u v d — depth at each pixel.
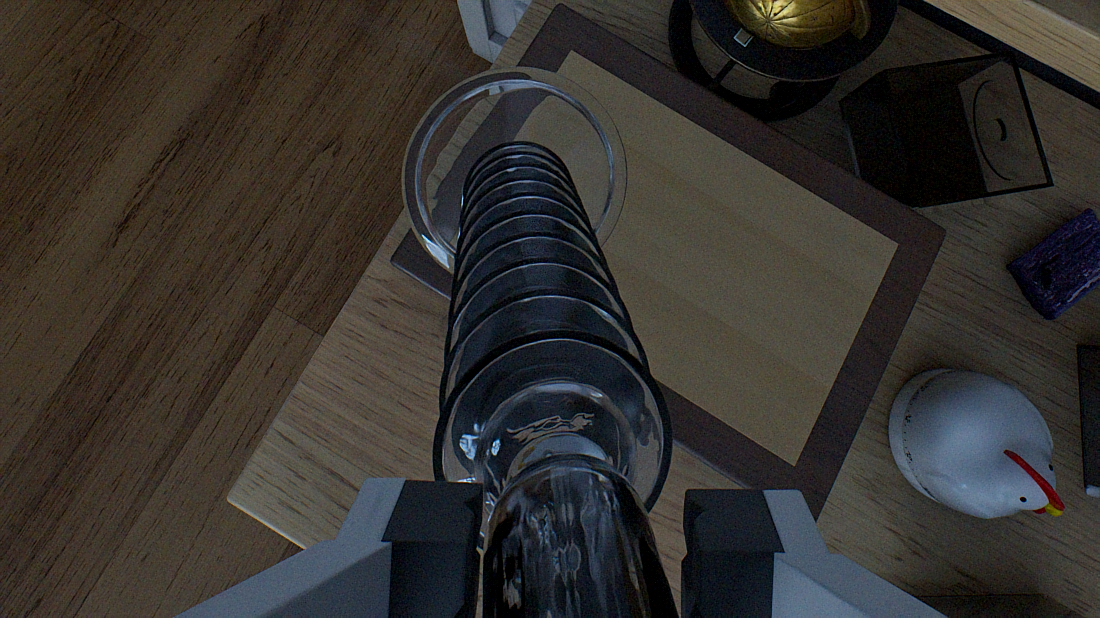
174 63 1.424
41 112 1.387
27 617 1.188
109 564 1.212
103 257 1.330
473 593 0.114
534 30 0.588
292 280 1.338
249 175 1.380
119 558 1.215
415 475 0.504
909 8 0.658
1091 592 0.510
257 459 0.501
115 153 1.376
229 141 1.393
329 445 0.506
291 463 0.502
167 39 1.435
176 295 1.321
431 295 0.534
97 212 1.348
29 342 1.288
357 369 0.519
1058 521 0.520
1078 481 0.527
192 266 1.334
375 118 1.420
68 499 1.232
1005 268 0.562
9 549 1.210
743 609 0.104
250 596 0.090
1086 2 0.336
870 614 0.092
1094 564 0.514
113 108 1.396
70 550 1.214
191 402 1.279
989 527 0.516
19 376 1.274
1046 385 0.543
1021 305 0.556
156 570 1.214
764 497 0.116
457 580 0.103
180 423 1.270
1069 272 0.546
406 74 1.445
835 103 0.587
